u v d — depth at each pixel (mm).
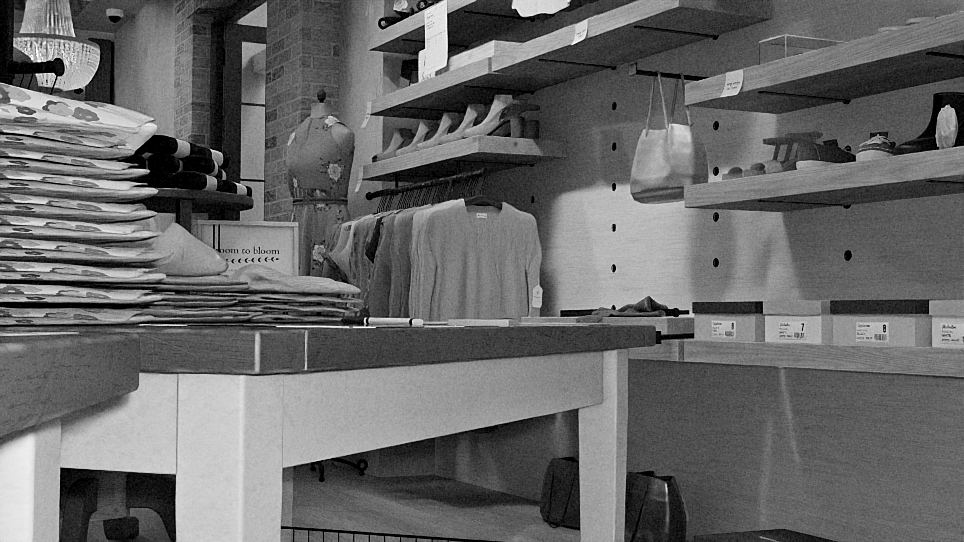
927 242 3475
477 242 4956
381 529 4548
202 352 1019
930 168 2993
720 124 4274
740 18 4037
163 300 1774
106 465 1122
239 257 3862
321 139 5969
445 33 5292
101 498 3777
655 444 4557
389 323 1648
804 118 3915
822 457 3812
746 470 4116
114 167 1189
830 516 3777
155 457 1103
